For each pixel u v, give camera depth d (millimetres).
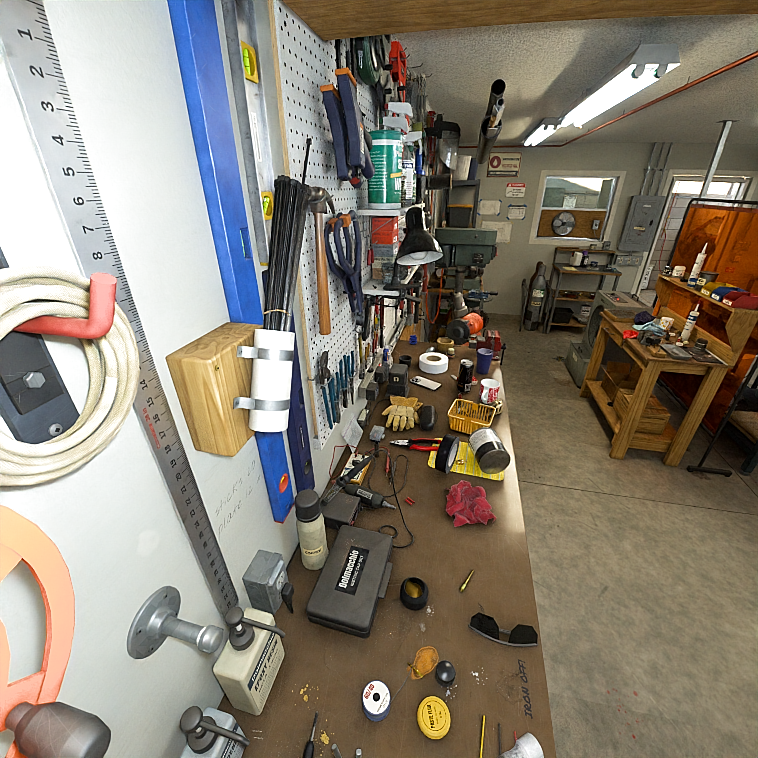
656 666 1453
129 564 429
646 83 1298
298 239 525
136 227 392
